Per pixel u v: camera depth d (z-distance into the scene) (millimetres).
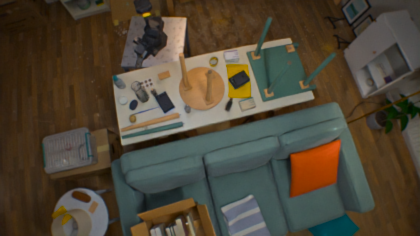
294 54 1714
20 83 2458
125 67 1772
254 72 1668
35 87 2447
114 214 2121
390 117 2012
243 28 2667
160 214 1501
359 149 2314
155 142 2097
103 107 2395
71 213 1524
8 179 2178
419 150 2098
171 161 1462
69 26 2660
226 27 2667
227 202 1764
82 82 2467
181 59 1243
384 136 2354
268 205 1749
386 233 2092
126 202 1591
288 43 1763
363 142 2334
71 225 1629
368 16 2435
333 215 1744
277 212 1739
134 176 1424
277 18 2716
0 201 2118
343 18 2726
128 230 1541
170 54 1771
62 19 2688
